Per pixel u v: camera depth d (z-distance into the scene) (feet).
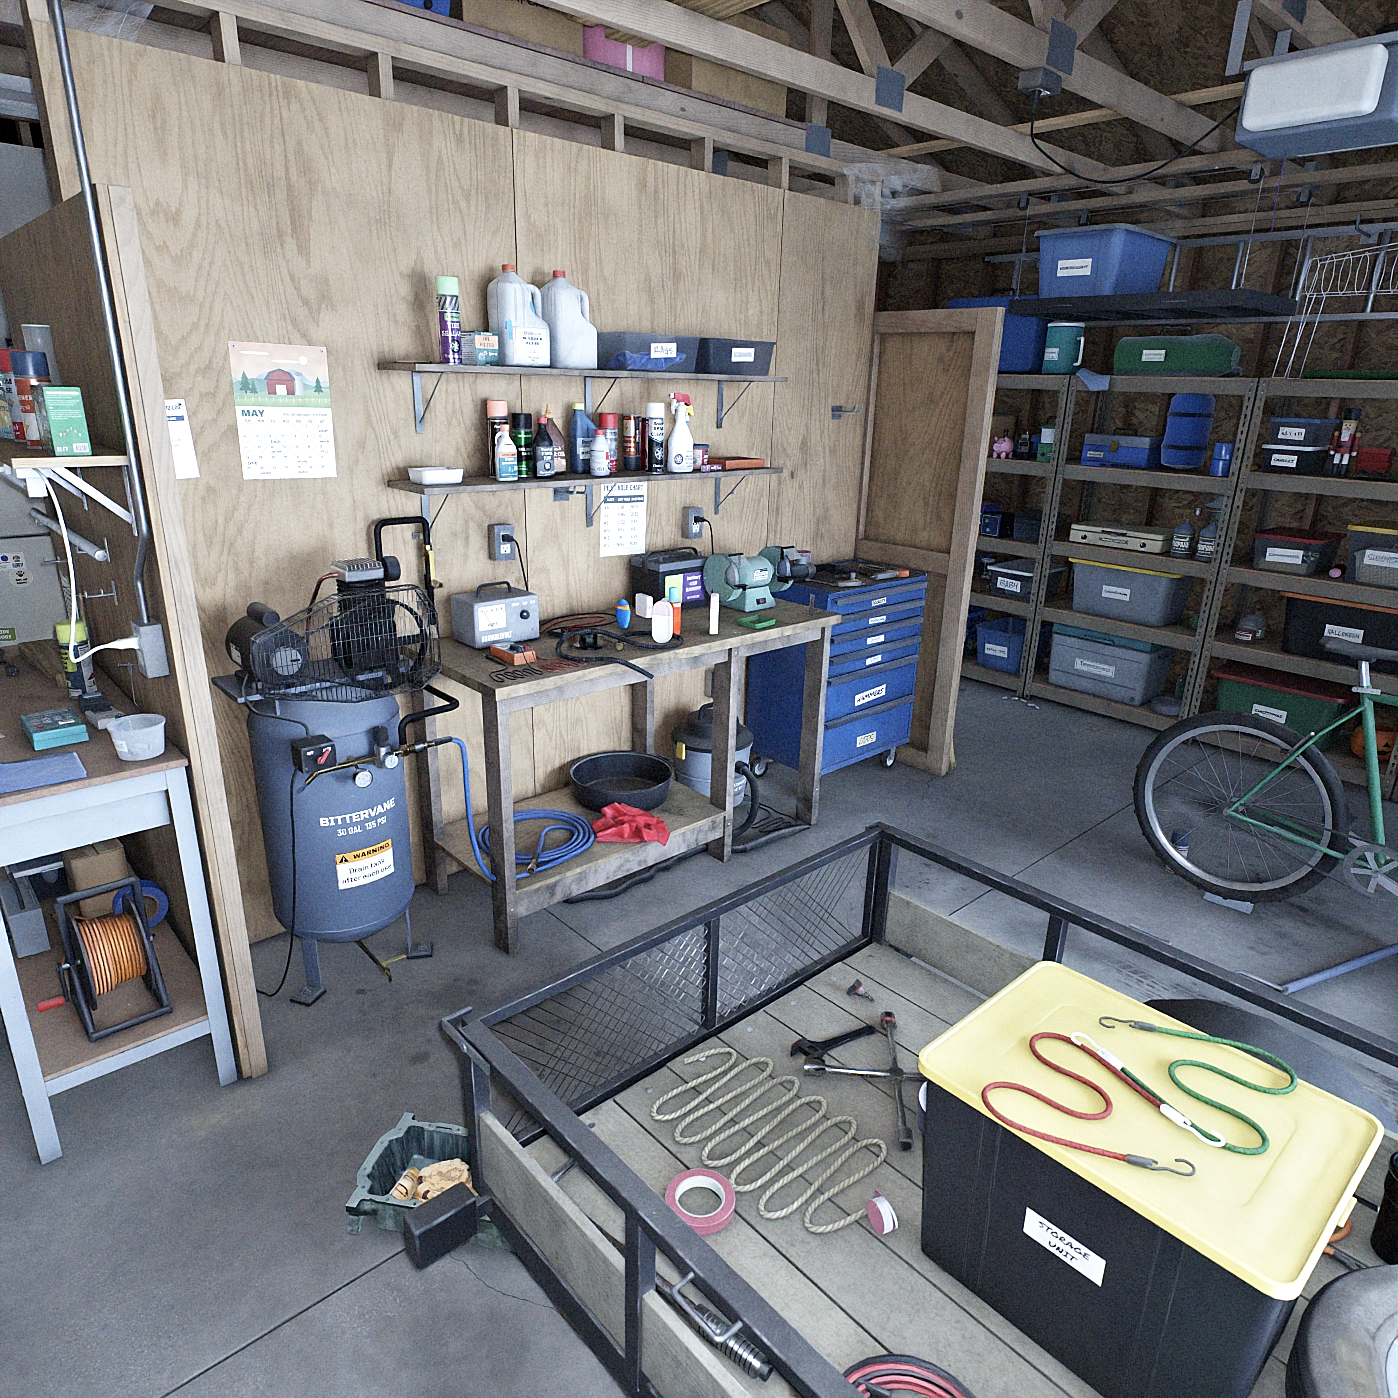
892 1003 6.752
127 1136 7.251
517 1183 4.773
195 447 8.155
